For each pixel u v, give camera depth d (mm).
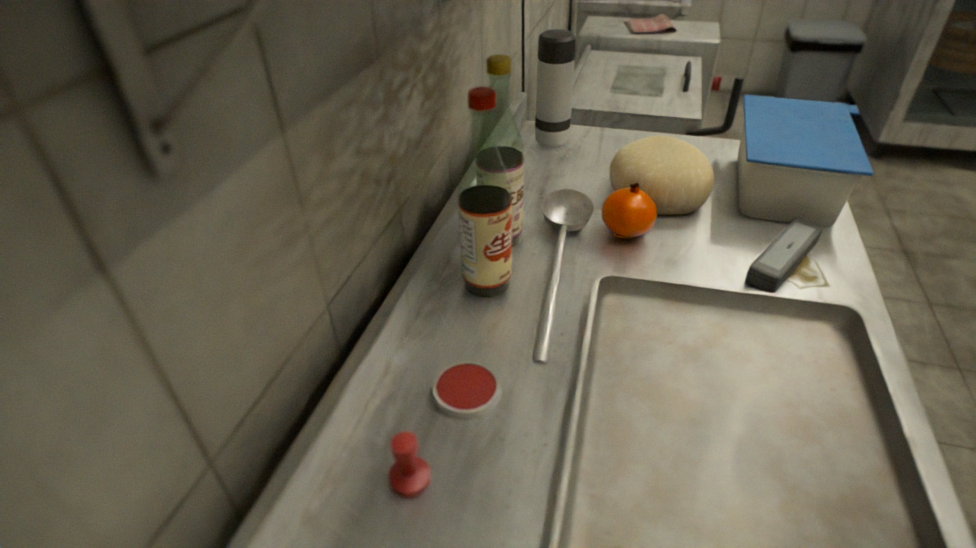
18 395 311
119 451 382
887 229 2267
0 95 279
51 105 304
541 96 1078
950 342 1789
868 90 2814
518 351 703
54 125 307
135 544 409
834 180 832
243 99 446
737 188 986
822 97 2899
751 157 846
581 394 611
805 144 874
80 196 328
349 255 655
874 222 2307
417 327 740
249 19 291
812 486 552
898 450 564
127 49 328
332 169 590
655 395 642
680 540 515
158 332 399
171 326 410
